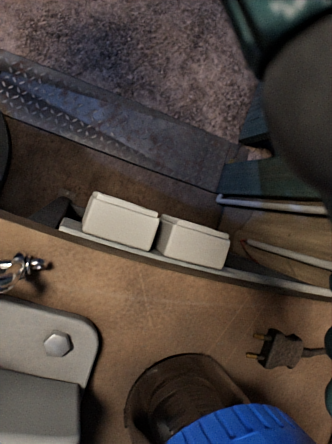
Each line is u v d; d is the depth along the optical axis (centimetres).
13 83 100.8
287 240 77.6
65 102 106.5
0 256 18.7
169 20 124.0
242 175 106.9
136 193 111.8
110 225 24.7
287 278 62.2
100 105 110.6
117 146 111.2
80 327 18.6
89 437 18.9
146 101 117.1
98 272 20.7
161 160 116.1
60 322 18.2
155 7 122.6
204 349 22.6
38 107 103.1
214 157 123.3
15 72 101.4
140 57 118.1
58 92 106.0
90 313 20.2
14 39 102.6
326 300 28.1
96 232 24.2
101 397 19.6
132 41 117.7
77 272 20.3
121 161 111.2
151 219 25.9
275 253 78.0
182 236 26.6
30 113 102.0
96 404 19.4
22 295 18.8
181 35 125.1
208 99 125.9
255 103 125.1
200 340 22.6
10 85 100.4
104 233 24.4
